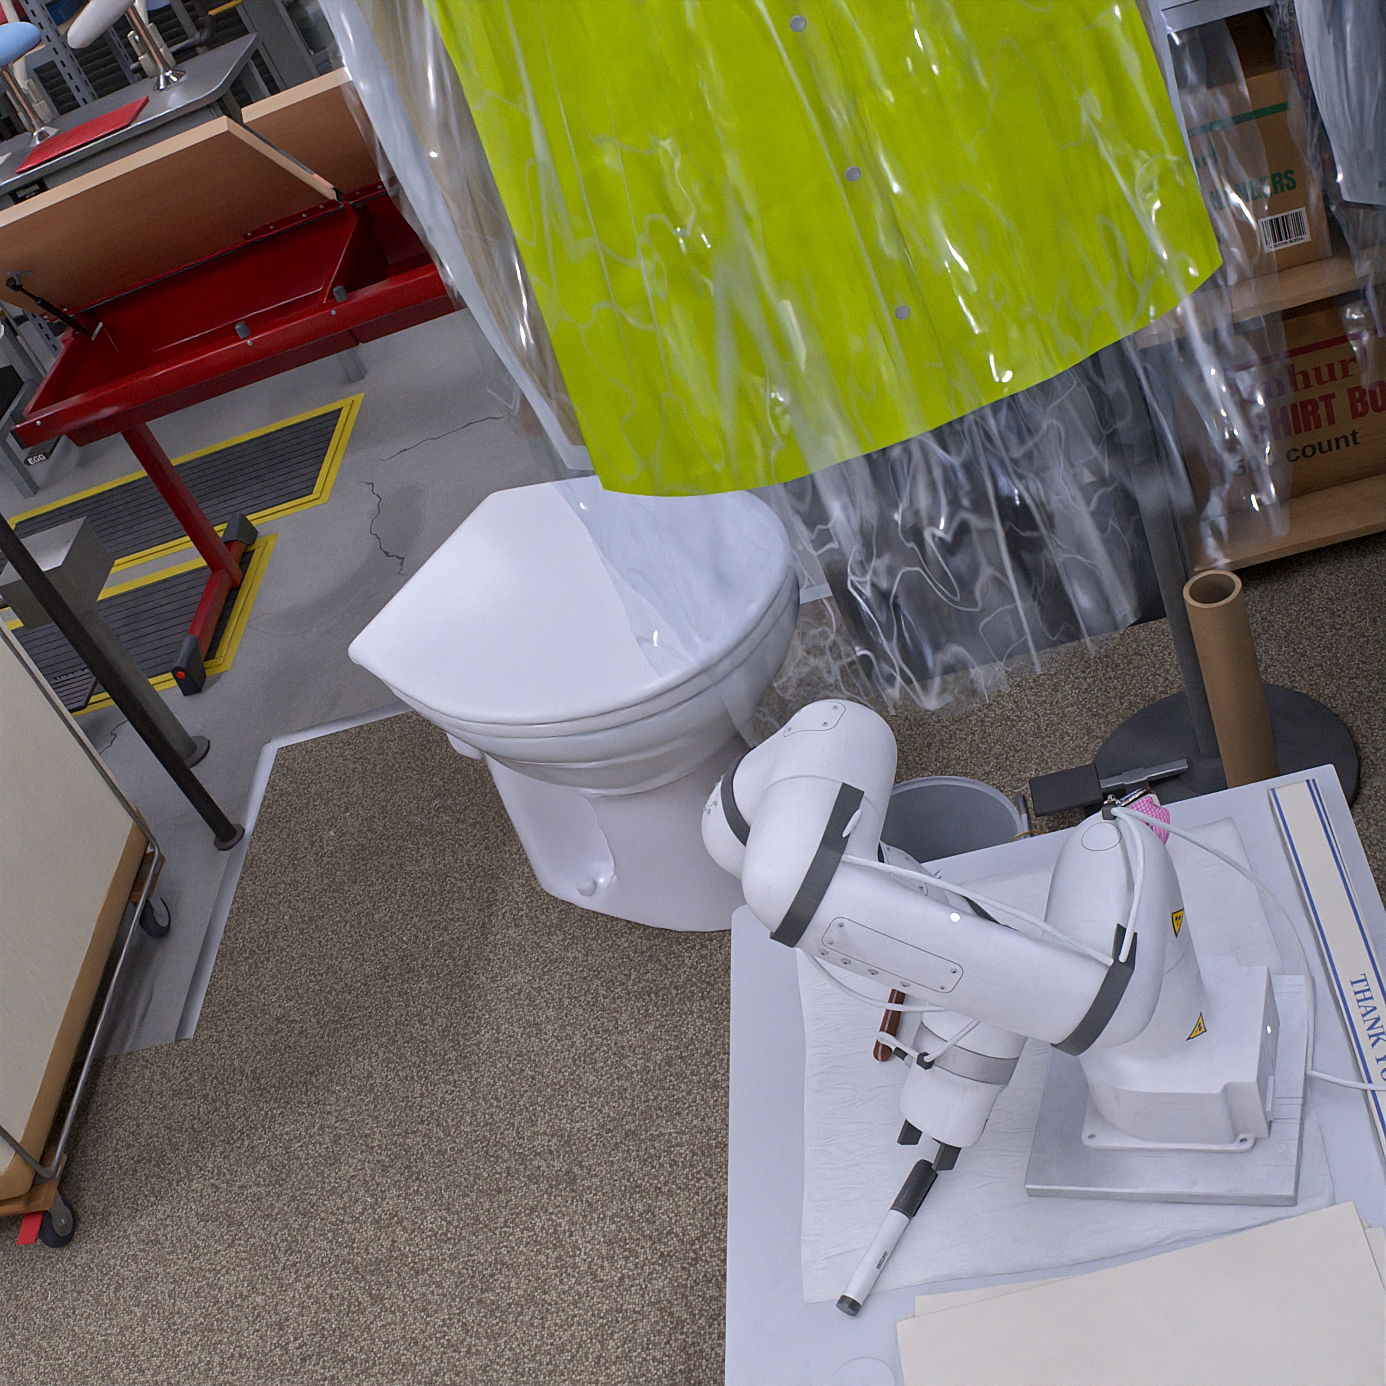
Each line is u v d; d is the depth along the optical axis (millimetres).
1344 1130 1211
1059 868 1121
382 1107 2316
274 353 2802
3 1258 2353
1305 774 1476
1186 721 2272
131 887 2666
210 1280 2190
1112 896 1074
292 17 5762
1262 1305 1095
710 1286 1920
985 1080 1229
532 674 1995
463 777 2800
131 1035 2621
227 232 3030
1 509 4406
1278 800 1448
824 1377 1221
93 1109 2524
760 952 1562
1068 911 1080
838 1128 1384
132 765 3207
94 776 2610
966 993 1040
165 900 2850
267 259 3176
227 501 3894
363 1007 2479
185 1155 2381
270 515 3765
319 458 3878
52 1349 2191
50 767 2496
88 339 3217
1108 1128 1265
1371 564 2389
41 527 4200
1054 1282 1168
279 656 3301
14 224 2770
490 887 2574
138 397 2860
